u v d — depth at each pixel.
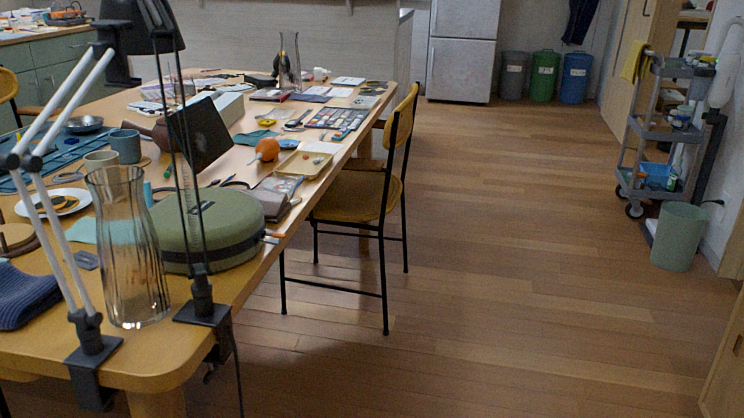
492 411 1.543
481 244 2.437
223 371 1.662
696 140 2.470
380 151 3.233
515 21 4.914
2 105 2.489
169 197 0.914
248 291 0.824
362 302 2.009
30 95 2.638
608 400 1.592
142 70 3.336
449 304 2.011
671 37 3.422
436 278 2.171
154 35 0.615
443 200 2.865
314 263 2.252
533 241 2.475
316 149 1.368
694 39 4.679
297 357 1.727
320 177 1.202
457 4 4.351
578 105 4.804
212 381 1.622
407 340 1.817
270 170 1.232
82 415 1.492
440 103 4.745
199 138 1.189
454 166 3.332
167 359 0.657
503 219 2.675
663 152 3.678
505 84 4.879
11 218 0.985
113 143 1.196
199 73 2.174
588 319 1.949
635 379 1.675
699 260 2.355
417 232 2.527
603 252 2.398
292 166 1.248
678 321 1.951
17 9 3.201
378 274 2.187
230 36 3.130
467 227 2.586
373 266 2.242
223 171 1.220
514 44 4.997
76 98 0.566
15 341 0.680
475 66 4.522
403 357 1.740
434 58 4.564
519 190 3.014
